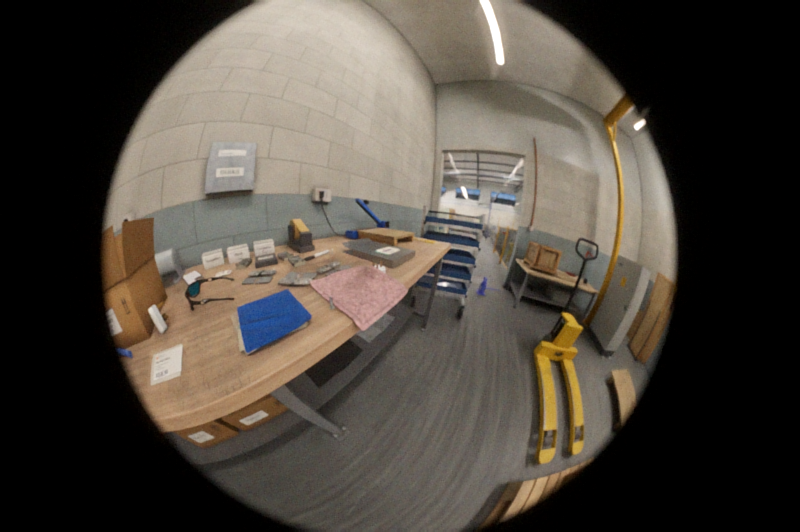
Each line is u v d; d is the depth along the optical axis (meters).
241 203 0.451
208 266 0.302
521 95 0.885
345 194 0.996
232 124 0.239
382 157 1.209
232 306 0.196
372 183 1.202
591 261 0.967
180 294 0.127
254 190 0.488
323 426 0.261
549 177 1.266
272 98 0.321
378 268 0.440
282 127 0.466
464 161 6.942
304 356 0.159
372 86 0.771
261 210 0.551
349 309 0.265
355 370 0.699
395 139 1.283
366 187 1.156
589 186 0.735
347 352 0.813
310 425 0.394
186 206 0.200
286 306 0.224
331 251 0.646
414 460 0.256
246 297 0.239
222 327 0.138
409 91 1.184
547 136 0.993
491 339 1.107
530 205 1.624
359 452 0.298
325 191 0.808
